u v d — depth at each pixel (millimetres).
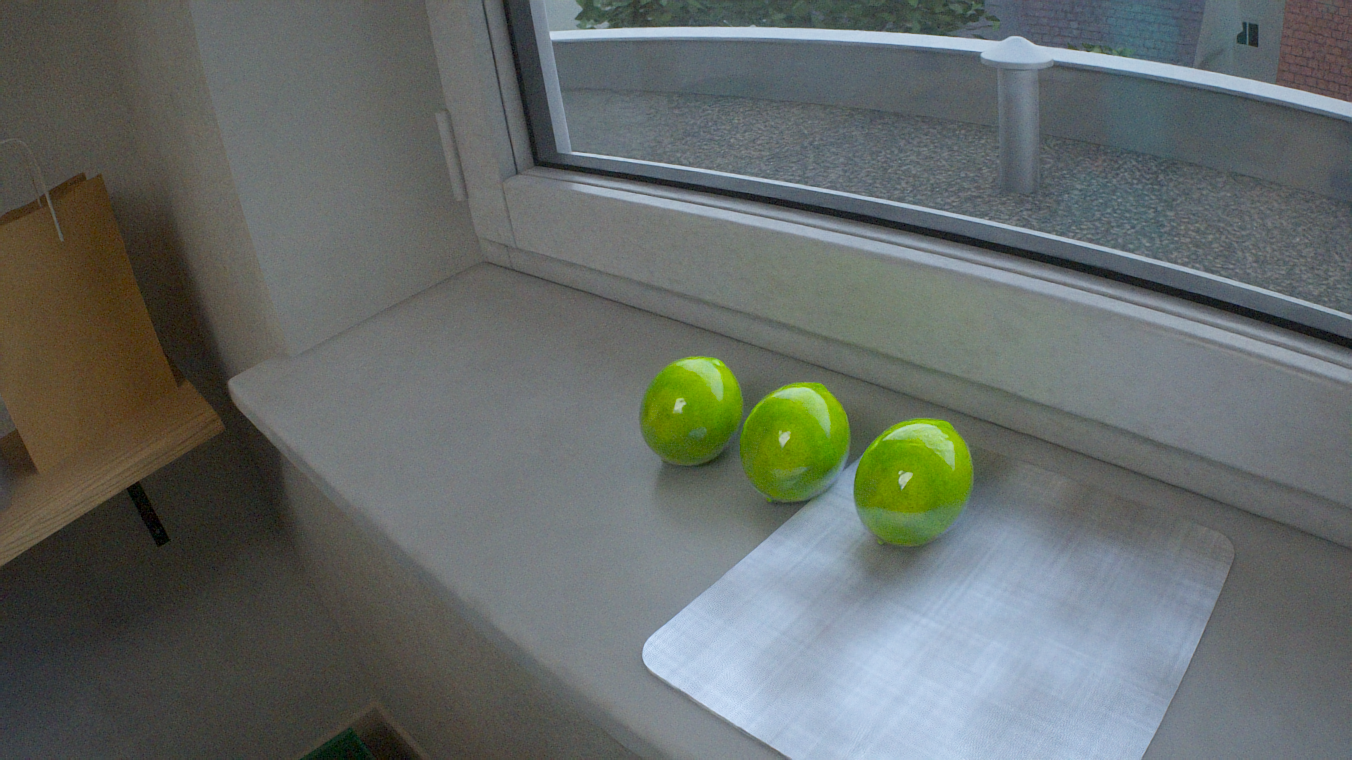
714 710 331
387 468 520
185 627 1092
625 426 525
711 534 430
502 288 737
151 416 810
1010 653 330
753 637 363
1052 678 313
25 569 884
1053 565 368
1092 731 286
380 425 566
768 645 358
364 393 609
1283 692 275
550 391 574
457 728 945
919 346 456
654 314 651
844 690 330
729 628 370
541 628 388
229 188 622
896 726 310
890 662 338
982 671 325
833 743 308
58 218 704
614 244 606
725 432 457
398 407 584
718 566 409
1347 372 292
